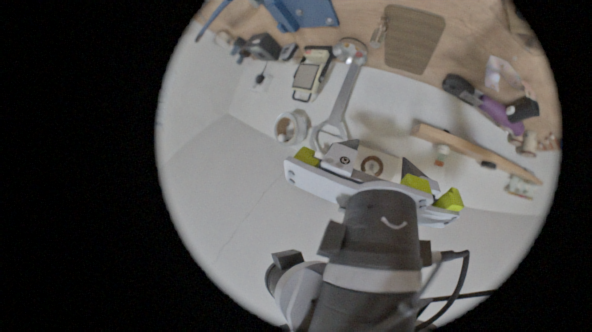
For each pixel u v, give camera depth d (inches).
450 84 11.75
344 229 2.45
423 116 15.38
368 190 3.22
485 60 6.74
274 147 17.18
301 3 6.99
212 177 10.13
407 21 7.34
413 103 15.71
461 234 10.03
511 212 10.67
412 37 8.86
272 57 15.19
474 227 10.46
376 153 15.24
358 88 17.00
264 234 8.21
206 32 7.91
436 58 10.21
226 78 18.47
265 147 16.79
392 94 16.23
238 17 7.59
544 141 6.77
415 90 15.79
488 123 13.54
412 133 14.03
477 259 6.79
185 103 9.77
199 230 4.48
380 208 2.65
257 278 4.55
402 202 2.83
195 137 13.53
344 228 2.47
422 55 10.57
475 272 5.49
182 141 10.33
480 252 7.40
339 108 14.34
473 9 3.50
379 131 16.11
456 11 4.49
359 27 9.86
